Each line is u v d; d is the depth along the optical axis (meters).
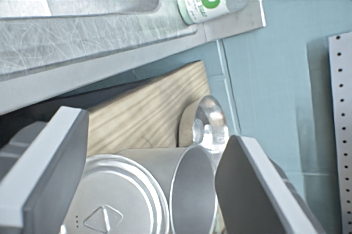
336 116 0.415
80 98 0.645
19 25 0.170
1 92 0.159
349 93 0.394
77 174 0.068
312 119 0.457
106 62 0.241
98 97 0.613
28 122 0.806
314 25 0.400
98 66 0.232
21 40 0.170
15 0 0.391
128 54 0.271
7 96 0.162
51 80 0.189
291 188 0.063
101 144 0.253
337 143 0.431
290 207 0.051
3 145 0.737
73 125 0.059
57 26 0.195
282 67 0.446
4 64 0.158
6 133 0.747
